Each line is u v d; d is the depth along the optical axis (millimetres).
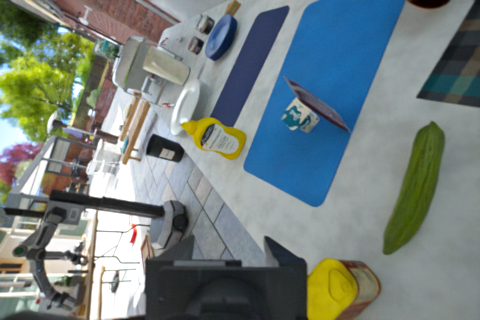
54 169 13496
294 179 500
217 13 1253
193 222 2326
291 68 613
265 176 575
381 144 378
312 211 446
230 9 1032
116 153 6962
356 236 368
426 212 291
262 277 167
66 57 34684
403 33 401
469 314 252
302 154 502
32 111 31663
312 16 605
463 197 283
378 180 366
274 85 652
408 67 378
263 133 630
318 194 442
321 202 432
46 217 1756
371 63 430
